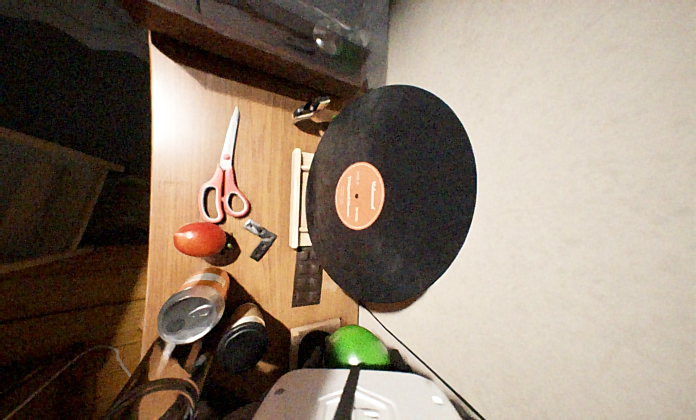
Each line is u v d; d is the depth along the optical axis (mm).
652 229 155
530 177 212
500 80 241
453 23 300
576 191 184
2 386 652
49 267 822
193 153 331
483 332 249
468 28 280
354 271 286
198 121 333
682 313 148
